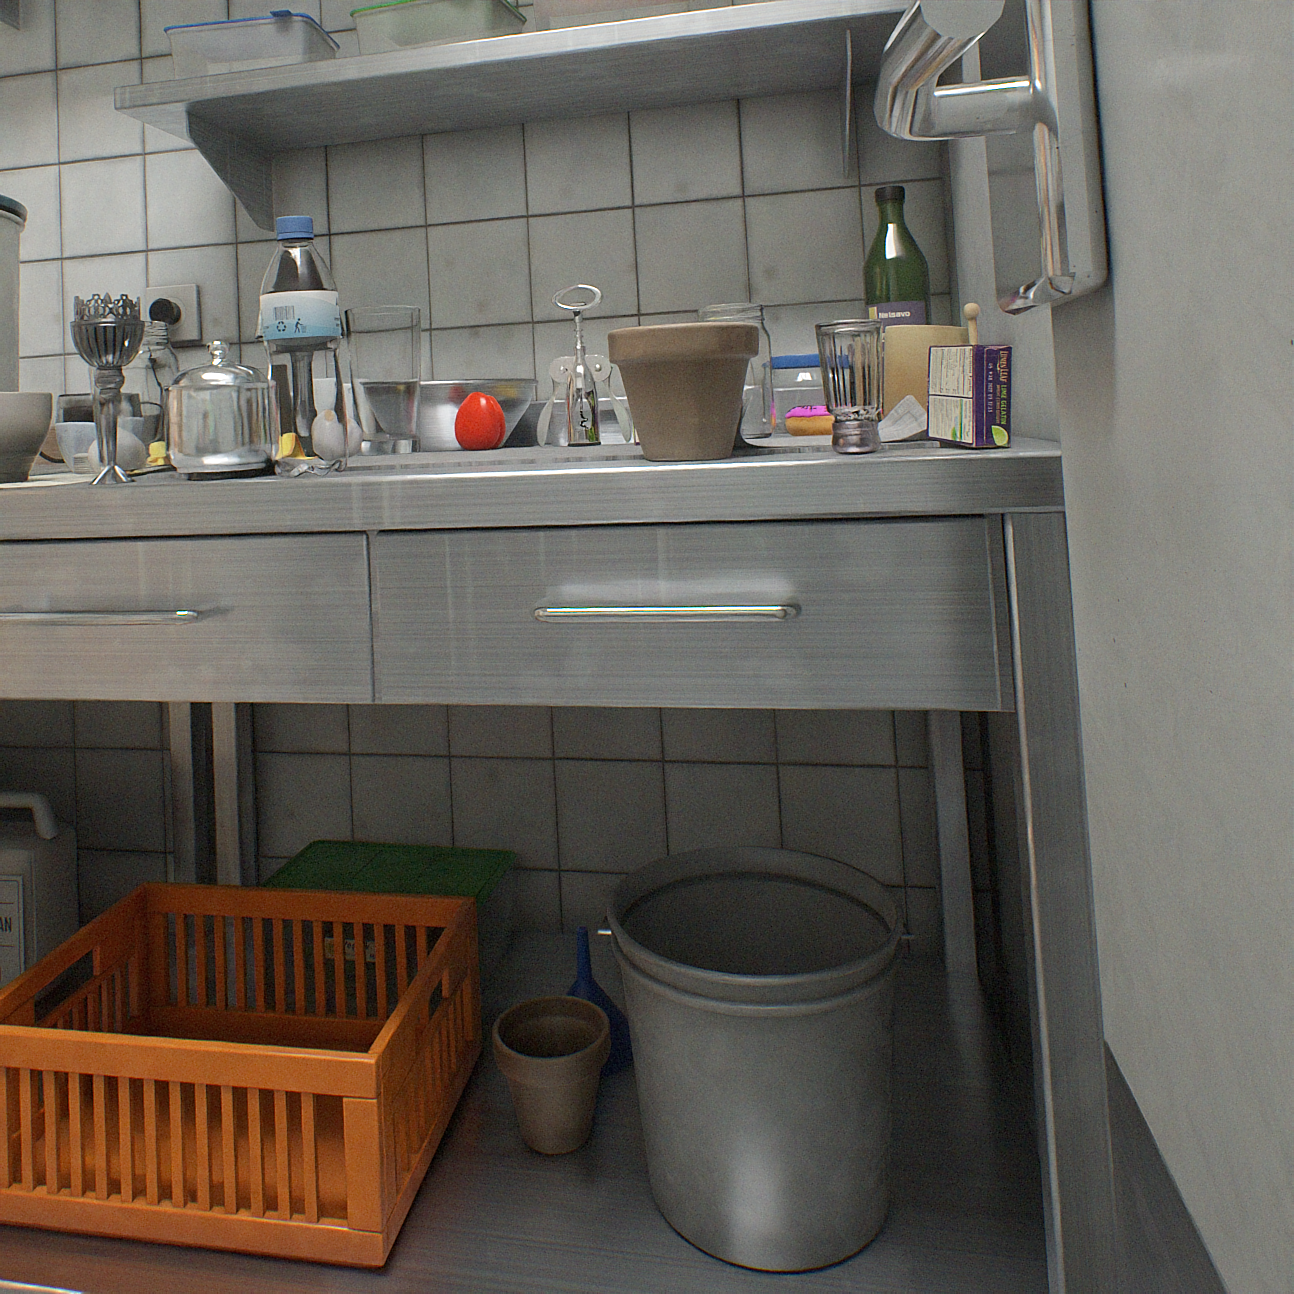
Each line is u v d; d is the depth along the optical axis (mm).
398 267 1543
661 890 1053
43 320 1671
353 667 825
